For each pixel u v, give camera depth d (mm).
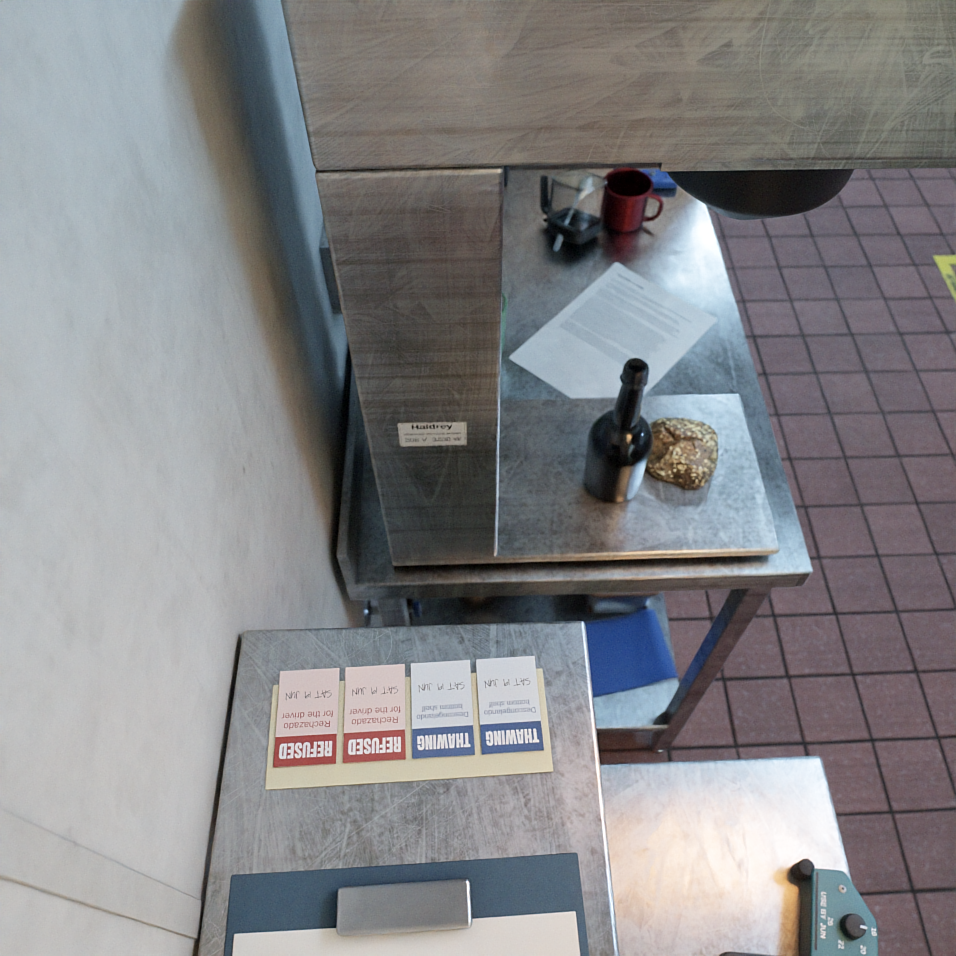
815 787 952
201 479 557
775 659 1962
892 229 2853
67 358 374
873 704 1895
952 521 2173
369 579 1092
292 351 855
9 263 327
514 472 1154
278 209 807
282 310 814
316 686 599
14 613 324
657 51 523
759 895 888
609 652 1760
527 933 505
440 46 518
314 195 1002
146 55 475
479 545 1048
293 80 892
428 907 505
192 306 547
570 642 619
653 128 569
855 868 1696
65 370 372
